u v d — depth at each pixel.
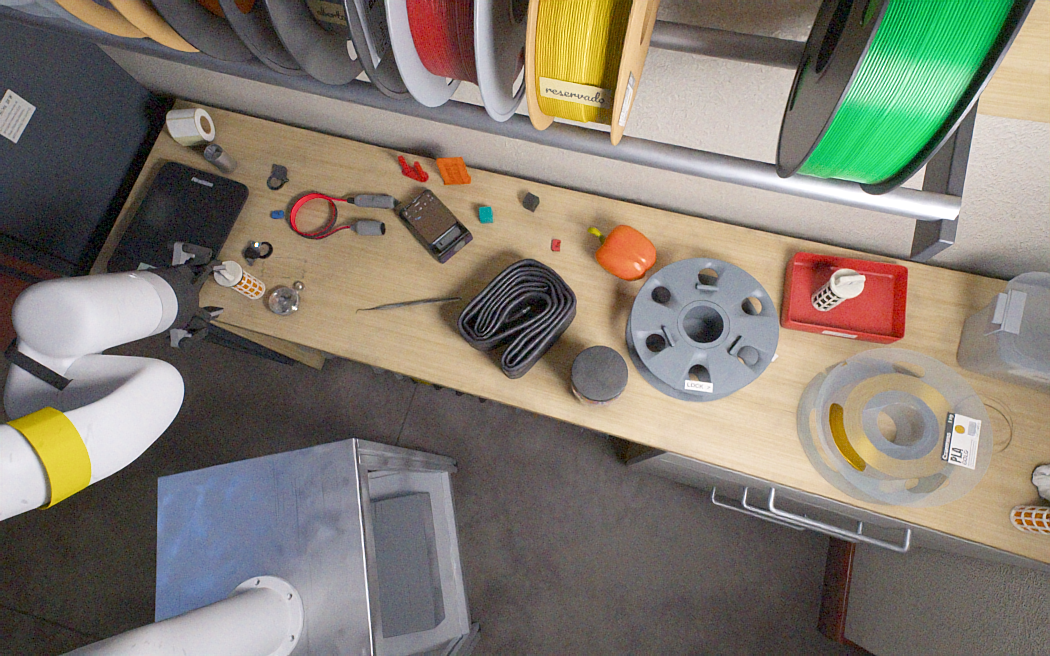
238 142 1.008
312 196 0.958
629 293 0.874
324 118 1.004
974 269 0.875
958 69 0.322
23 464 0.452
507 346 0.811
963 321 0.820
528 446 1.656
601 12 0.358
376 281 0.917
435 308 0.896
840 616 1.386
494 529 1.605
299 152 0.992
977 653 0.969
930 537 0.885
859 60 0.325
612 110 0.413
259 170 0.990
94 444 0.487
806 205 0.833
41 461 0.460
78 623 1.644
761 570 1.520
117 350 1.851
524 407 0.844
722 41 0.505
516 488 1.628
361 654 0.813
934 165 0.489
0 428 0.450
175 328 0.725
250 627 0.732
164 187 0.976
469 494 1.636
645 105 0.725
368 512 0.900
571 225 0.912
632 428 0.821
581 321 0.869
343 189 0.966
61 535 1.712
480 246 0.917
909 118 0.344
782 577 1.512
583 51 0.374
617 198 0.968
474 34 0.375
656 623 1.510
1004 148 0.637
